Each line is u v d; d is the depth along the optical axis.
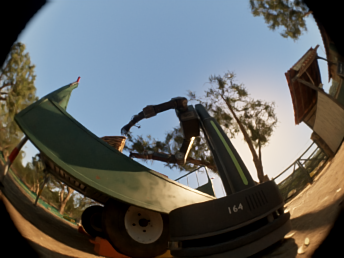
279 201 0.196
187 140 1.118
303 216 0.157
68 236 0.236
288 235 0.117
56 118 0.357
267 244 0.111
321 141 1.645
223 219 0.223
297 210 0.346
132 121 1.026
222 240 0.197
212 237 0.214
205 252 0.158
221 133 0.665
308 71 1.691
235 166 0.458
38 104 0.263
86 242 0.319
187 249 0.181
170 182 0.802
